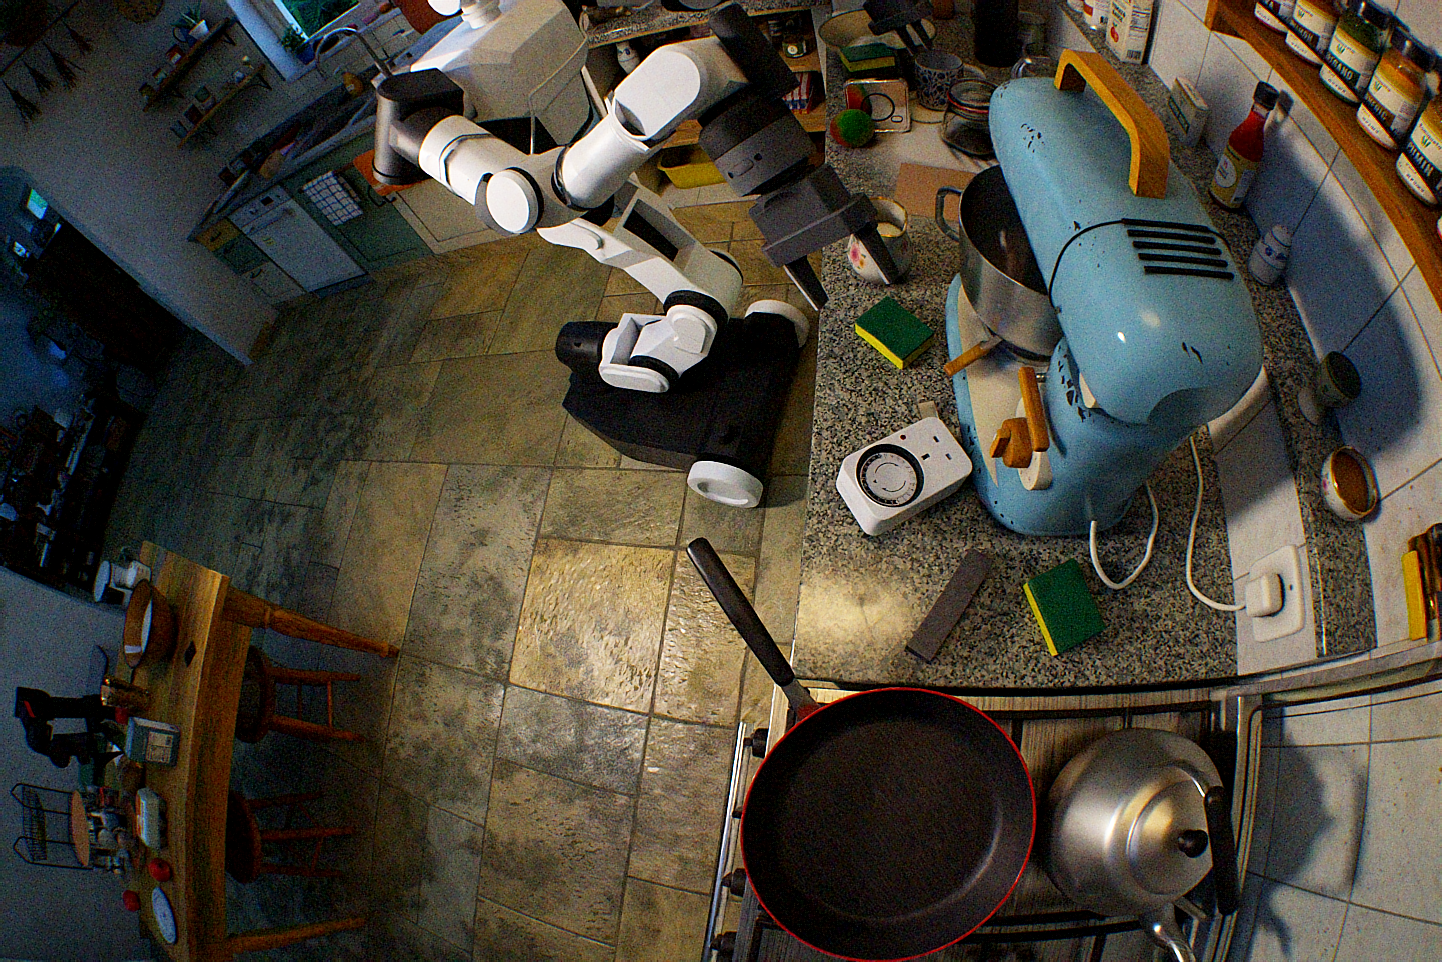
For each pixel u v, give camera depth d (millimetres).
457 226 2213
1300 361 351
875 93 757
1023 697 497
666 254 1137
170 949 616
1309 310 347
